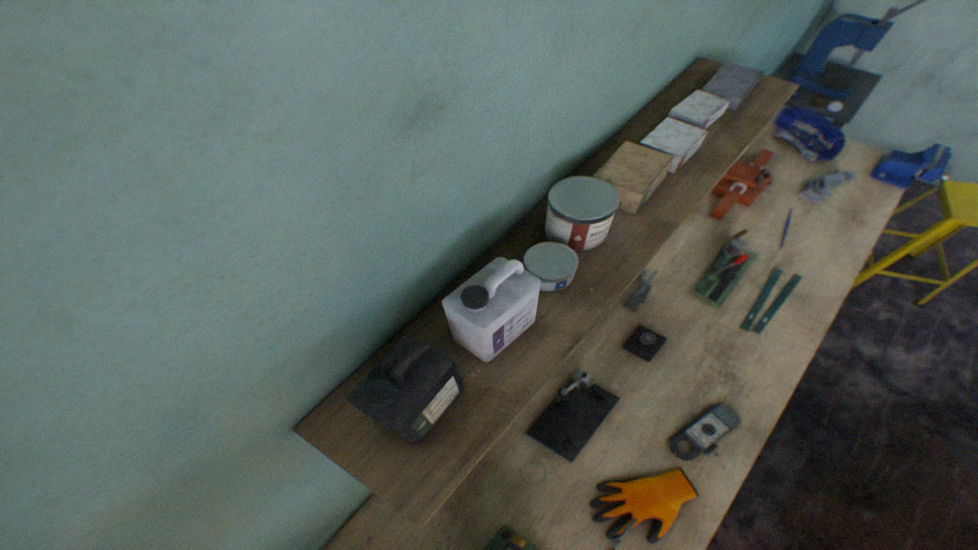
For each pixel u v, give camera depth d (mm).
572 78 639
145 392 384
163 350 371
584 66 645
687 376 1326
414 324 700
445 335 688
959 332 2294
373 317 612
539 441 1221
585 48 615
